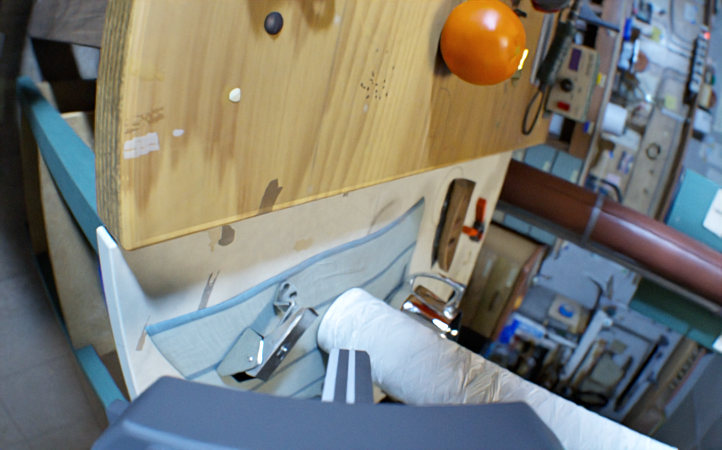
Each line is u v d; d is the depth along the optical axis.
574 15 0.438
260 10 0.135
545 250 2.090
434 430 0.074
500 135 0.452
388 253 0.364
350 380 0.117
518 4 0.353
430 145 0.302
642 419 1.900
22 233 0.665
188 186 0.143
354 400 0.104
